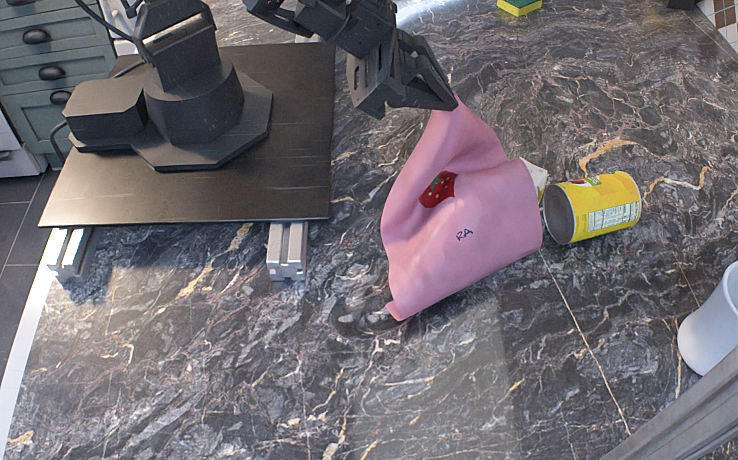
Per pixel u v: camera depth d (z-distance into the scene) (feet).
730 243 2.194
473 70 2.931
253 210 2.072
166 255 2.116
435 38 3.132
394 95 1.377
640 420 1.703
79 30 4.680
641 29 3.338
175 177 2.180
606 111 2.743
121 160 2.245
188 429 1.675
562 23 3.313
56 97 5.179
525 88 2.841
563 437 1.677
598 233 2.086
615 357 1.858
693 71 3.053
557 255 2.145
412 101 1.611
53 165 6.324
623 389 1.779
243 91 2.497
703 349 1.729
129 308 1.956
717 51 3.243
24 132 5.581
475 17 3.309
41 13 4.439
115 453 1.603
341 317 1.959
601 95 2.831
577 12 3.424
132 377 1.780
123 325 1.909
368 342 1.897
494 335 1.919
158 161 2.198
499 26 3.248
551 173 2.437
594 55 3.087
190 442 1.647
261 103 2.439
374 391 1.782
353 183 2.375
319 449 1.652
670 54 3.160
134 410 1.704
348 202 2.306
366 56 1.496
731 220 2.281
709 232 2.233
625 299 2.014
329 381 1.802
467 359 1.859
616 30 3.302
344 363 1.845
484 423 1.713
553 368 1.836
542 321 1.955
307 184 2.161
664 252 2.160
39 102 5.274
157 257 2.109
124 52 4.741
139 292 2.002
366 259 2.122
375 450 1.654
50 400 1.700
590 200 2.017
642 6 3.563
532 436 1.682
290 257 1.960
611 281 2.067
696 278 2.076
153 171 2.202
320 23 1.425
